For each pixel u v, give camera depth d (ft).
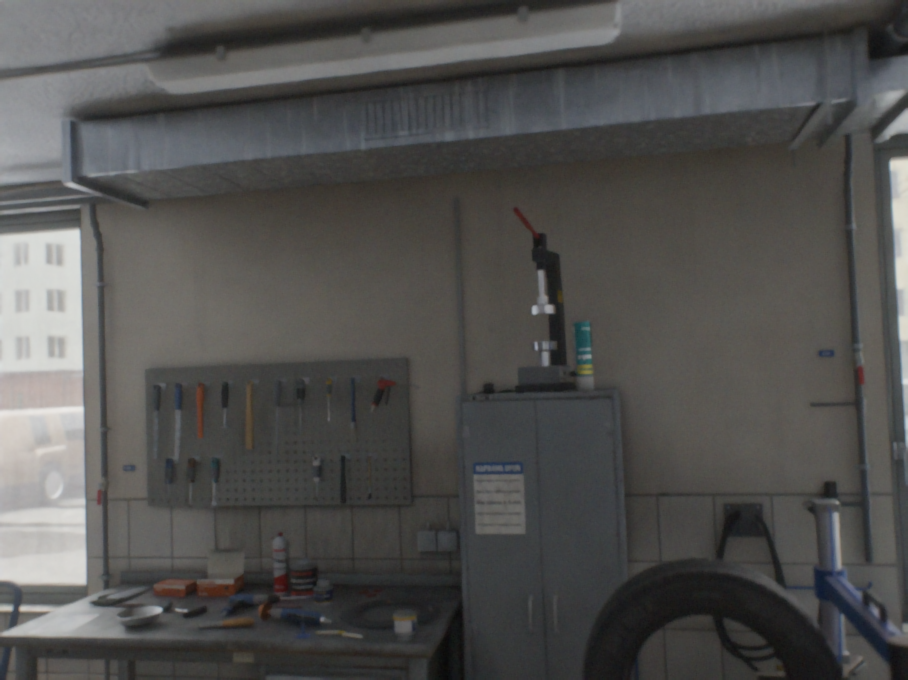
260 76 7.272
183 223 11.524
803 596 9.699
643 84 7.916
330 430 10.903
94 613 9.944
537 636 8.978
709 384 9.993
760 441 9.853
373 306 10.910
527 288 10.489
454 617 9.453
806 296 9.794
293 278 11.158
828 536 8.138
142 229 11.653
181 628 9.161
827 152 9.795
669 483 10.056
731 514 9.779
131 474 11.575
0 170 11.245
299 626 9.045
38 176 11.611
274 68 7.107
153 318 11.577
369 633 8.692
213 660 8.859
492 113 8.215
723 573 6.511
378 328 10.887
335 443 10.884
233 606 9.647
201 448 11.282
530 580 9.011
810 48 7.613
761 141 8.780
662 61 7.885
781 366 9.829
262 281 11.251
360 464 10.803
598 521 8.878
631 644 6.663
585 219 10.362
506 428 9.115
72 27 6.941
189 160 8.895
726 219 10.009
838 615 7.969
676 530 10.016
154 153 8.984
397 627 8.366
